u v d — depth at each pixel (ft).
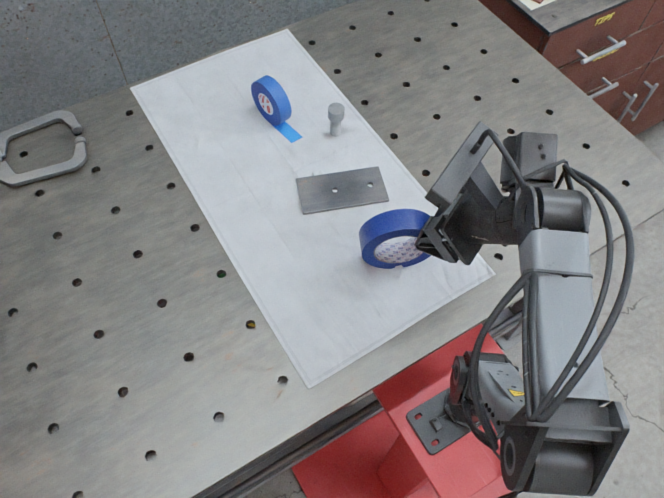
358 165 3.286
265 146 3.343
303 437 4.386
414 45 3.851
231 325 2.749
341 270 2.921
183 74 3.643
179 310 2.784
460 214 2.375
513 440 1.759
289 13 4.647
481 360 2.575
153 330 2.725
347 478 5.119
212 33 4.389
